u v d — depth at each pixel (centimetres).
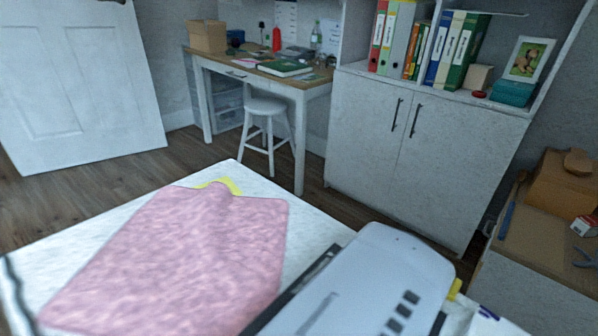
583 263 91.0
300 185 178.8
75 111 180.8
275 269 41.2
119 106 193.3
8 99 161.7
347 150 166.0
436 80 125.0
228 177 60.2
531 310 97.2
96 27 168.5
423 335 29.6
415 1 118.7
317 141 223.8
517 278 95.9
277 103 196.2
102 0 159.9
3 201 162.9
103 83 182.5
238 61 173.2
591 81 115.6
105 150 200.6
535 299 94.9
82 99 180.0
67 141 185.7
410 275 34.3
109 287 37.3
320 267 38.5
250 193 56.3
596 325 86.5
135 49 183.7
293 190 188.4
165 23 214.3
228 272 40.1
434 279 34.7
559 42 115.2
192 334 33.0
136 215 48.4
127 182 184.1
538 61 112.1
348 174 172.6
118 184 181.8
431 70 124.7
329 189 191.8
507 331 35.1
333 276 34.0
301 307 30.5
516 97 110.1
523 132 107.7
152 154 214.4
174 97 241.1
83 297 36.0
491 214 159.2
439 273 35.5
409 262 35.9
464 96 119.0
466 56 116.3
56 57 164.5
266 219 49.8
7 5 146.1
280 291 38.8
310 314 29.7
